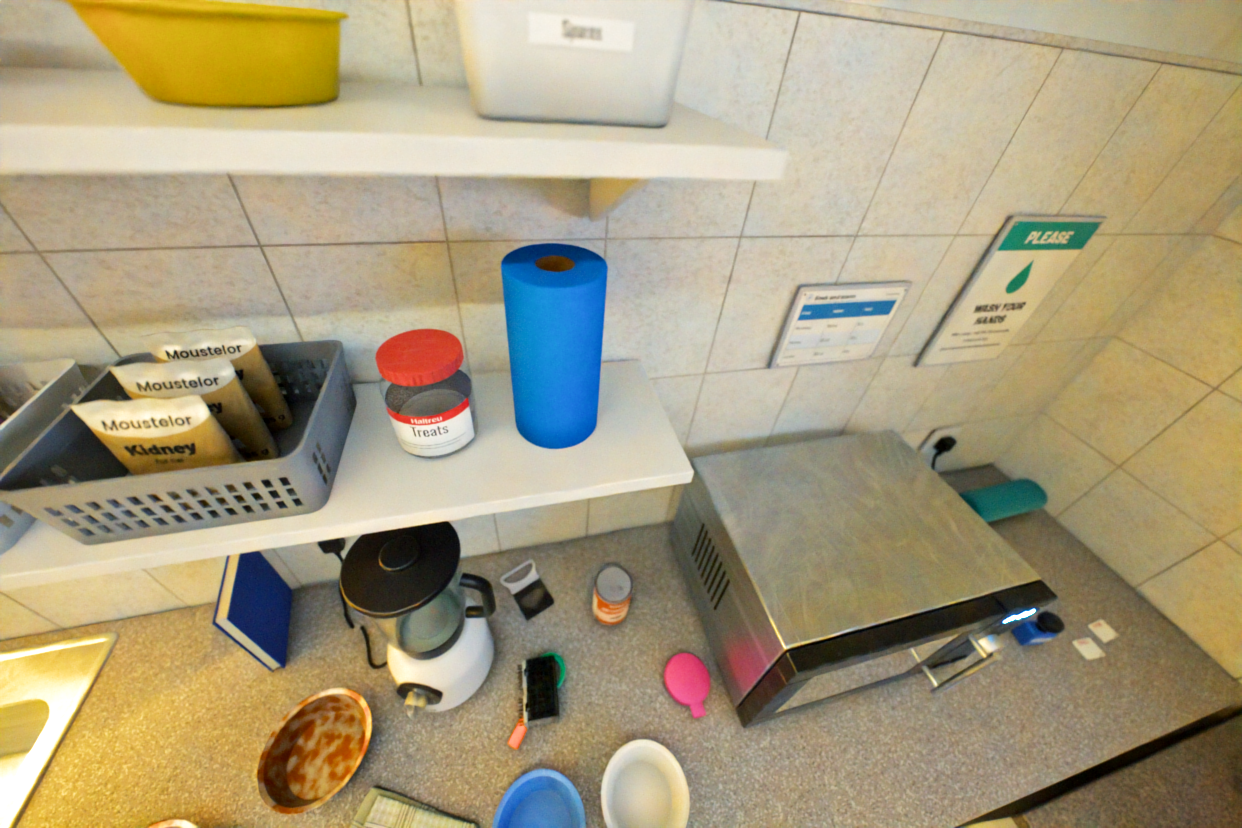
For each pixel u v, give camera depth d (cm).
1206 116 68.4
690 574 92.5
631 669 82.4
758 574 68.1
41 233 42.9
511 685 78.9
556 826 65.3
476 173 27.4
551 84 29.8
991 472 129.9
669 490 100.0
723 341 74.6
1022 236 73.7
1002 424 118.9
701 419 86.5
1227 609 90.7
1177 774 77.9
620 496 96.8
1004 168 65.7
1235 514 88.4
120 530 40.9
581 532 102.4
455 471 51.5
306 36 27.4
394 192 48.4
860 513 78.7
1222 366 88.1
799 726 77.6
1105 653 91.6
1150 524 101.0
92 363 52.0
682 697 78.5
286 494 43.0
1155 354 97.4
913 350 88.8
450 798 66.9
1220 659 92.2
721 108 50.9
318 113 28.3
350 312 55.8
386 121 27.9
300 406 57.2
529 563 96.8
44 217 42.2
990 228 72.7
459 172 27.1
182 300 50.0
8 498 35.3
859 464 88.0
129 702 72.5
